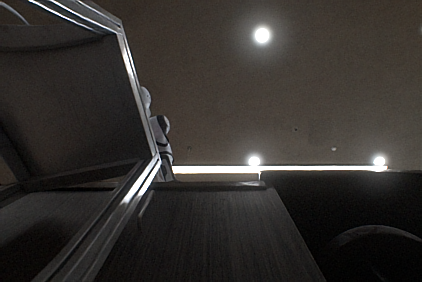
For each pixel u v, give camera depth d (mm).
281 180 846
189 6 2314
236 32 2392
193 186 731
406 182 851
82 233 313
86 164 636
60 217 586
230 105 2617
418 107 2652
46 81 567
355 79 2546
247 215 594
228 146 2781
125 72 525
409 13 2374
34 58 551
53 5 323
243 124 2696
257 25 2373
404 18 2383
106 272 422
